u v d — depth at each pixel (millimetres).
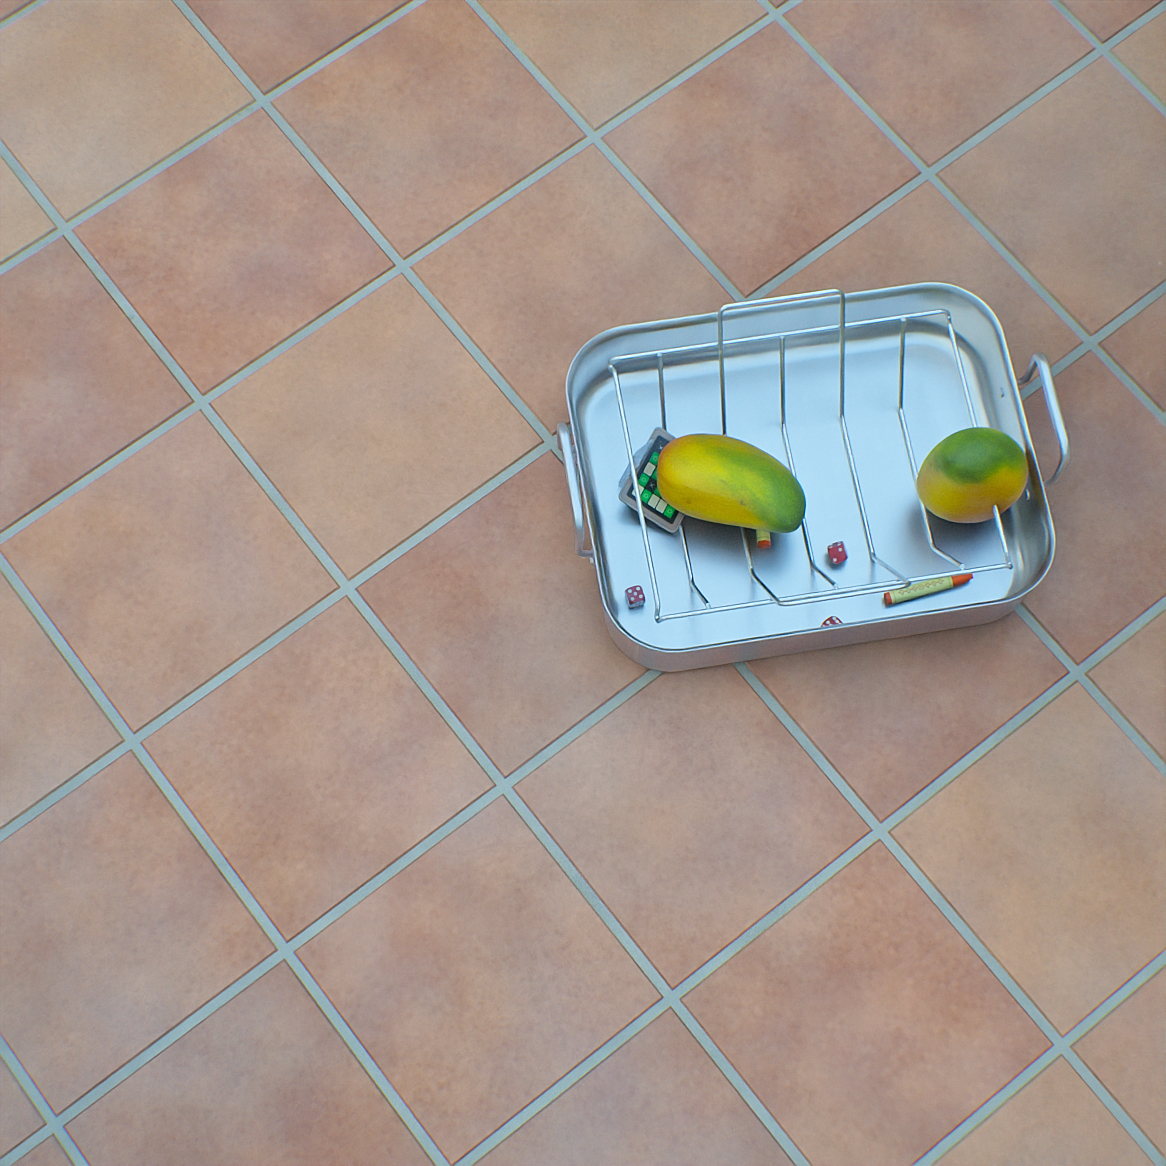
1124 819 1852
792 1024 1786
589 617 1913
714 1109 1761
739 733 1876
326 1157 1744
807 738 1877
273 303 2022
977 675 1897
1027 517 1909
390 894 1822
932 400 1990
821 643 1869
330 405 1984
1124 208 2068
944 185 2077
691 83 2113
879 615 1914
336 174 2072
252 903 1820
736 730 1877
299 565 1928
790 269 2043
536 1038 1780
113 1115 1754
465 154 2082
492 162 2079
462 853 1835
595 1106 1761
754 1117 1759
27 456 1963
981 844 1843
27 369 1994
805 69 2120
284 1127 1752
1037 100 2113
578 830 1843
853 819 1849
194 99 2101
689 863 1834
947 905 1826
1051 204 2068
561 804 1852
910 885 1829
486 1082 1767
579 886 1828
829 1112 1761
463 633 1906
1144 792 1861
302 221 2053
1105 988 1800
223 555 1930
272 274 2033
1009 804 1856
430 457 1967
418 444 1971
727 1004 1792
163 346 2007
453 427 1978
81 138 2084
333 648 1900
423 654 1899
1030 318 2024
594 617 1913
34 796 1849
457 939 1809
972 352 1995
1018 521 1936
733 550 1935
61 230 2050
